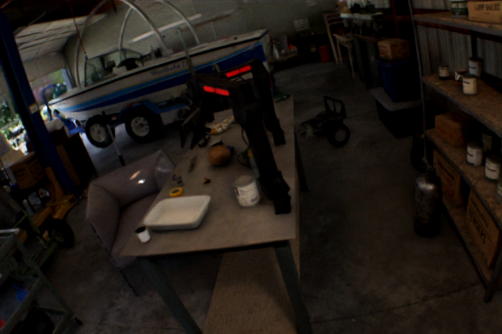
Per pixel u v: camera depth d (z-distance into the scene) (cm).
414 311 135.7
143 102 522.3
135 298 202.9
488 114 112.7
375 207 223.2
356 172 274.5
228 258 187.1
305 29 819.8
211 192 135.3
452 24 118.3
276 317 138.3
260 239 97.9
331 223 222.8
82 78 980.4
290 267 106.1
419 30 311.4
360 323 142.3
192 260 227.9
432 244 171.5
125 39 904.8
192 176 156.0
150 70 504.2
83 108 575.9
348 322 145.4
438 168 196.0
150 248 108.9
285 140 164.4
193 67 486.1
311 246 207.5
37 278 162.0
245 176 118.3
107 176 232.3
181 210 127.7
